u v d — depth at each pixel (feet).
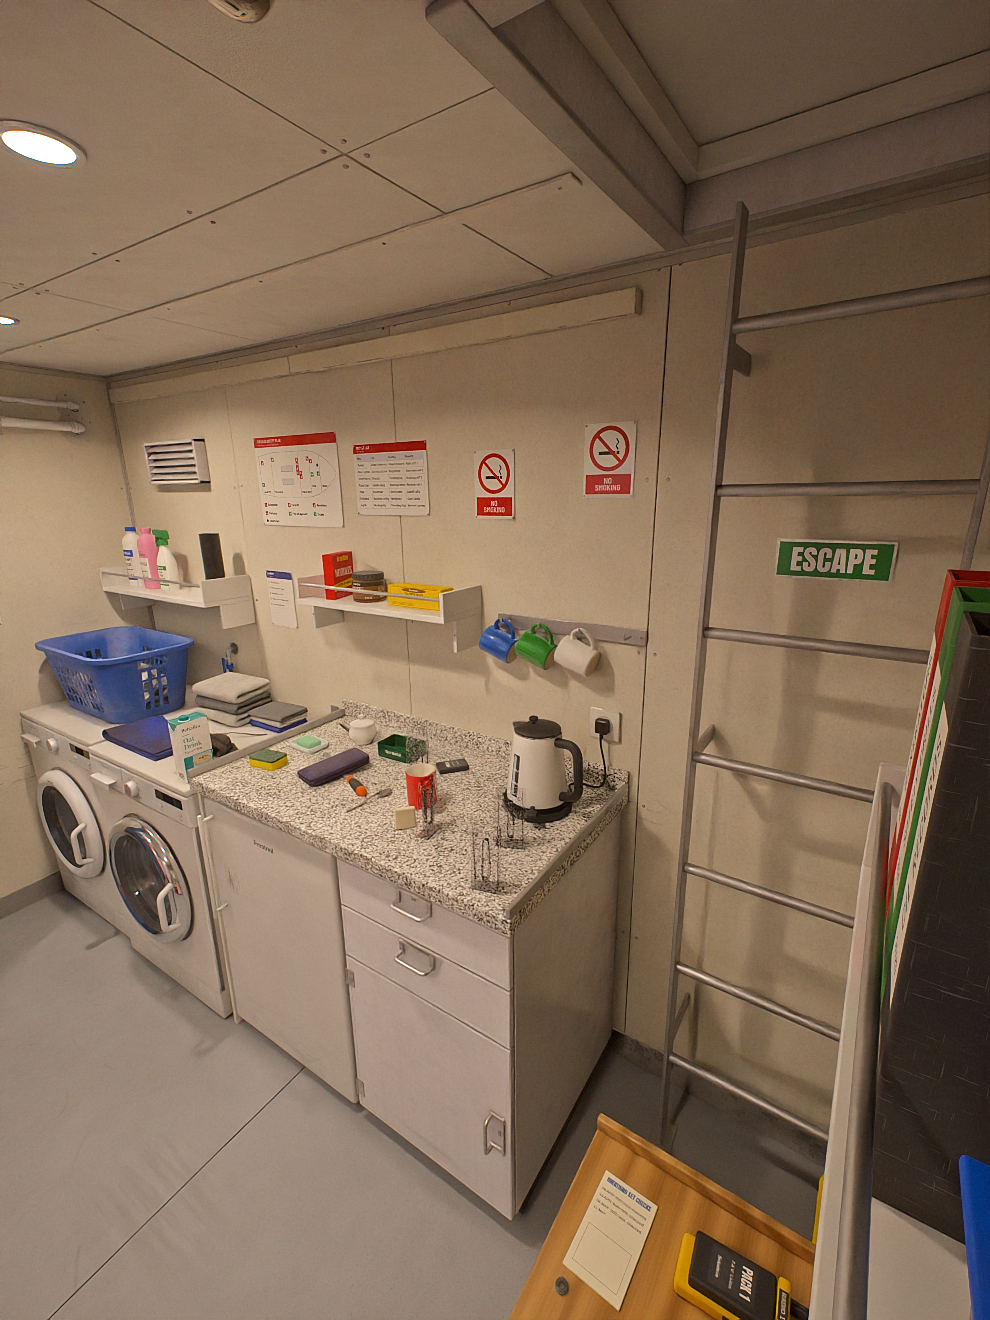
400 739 6.348
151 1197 5.092
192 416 7.655
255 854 5.551
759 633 3.927
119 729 7.154
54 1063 6.281
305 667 7.625
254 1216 4.942
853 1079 0.987
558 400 4.901
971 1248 0.789
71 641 8.415
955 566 3.743
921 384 3.627
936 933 0.935
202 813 5.937
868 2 2.593
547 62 2.392
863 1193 0.825
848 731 4.300
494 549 5.598
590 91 2.682
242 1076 6.085
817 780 3.950
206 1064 6.220
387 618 6.598
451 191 3.291
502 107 2.587
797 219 3.707
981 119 3.007
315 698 7.666
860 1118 0.918
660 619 4.868
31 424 7.693
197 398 7.509
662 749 5.138
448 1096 4.771
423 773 5.301
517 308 4.909
